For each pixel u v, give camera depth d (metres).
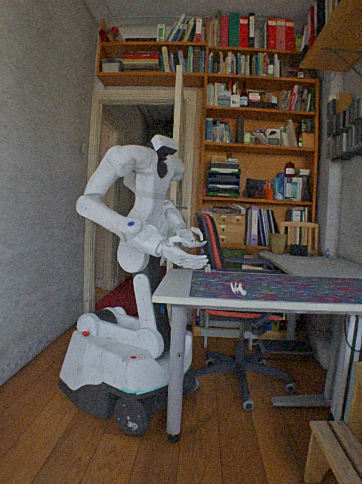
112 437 1.482
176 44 2.836
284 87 2.965
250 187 2.997
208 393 1.951
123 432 1.528
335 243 2.705
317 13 2.119
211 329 2.669
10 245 1.941
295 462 1.340
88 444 1.415
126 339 1.678
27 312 2.176
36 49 2.031
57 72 2.378
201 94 3.131
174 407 1.448
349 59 2.325
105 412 1.526
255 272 1.763
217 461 1.350
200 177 2.888
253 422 1.655
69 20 2.473
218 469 1.300
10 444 1.354
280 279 1.559
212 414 1.725
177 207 2.448
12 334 1.984
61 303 2.760
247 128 3.109
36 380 1.959
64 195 2.720
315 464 1.210
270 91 2.879
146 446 1.434
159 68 2.968
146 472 1.266
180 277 1.512
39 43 2.059
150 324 1.648
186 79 2.940
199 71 2.842
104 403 1.532
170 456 1.374
